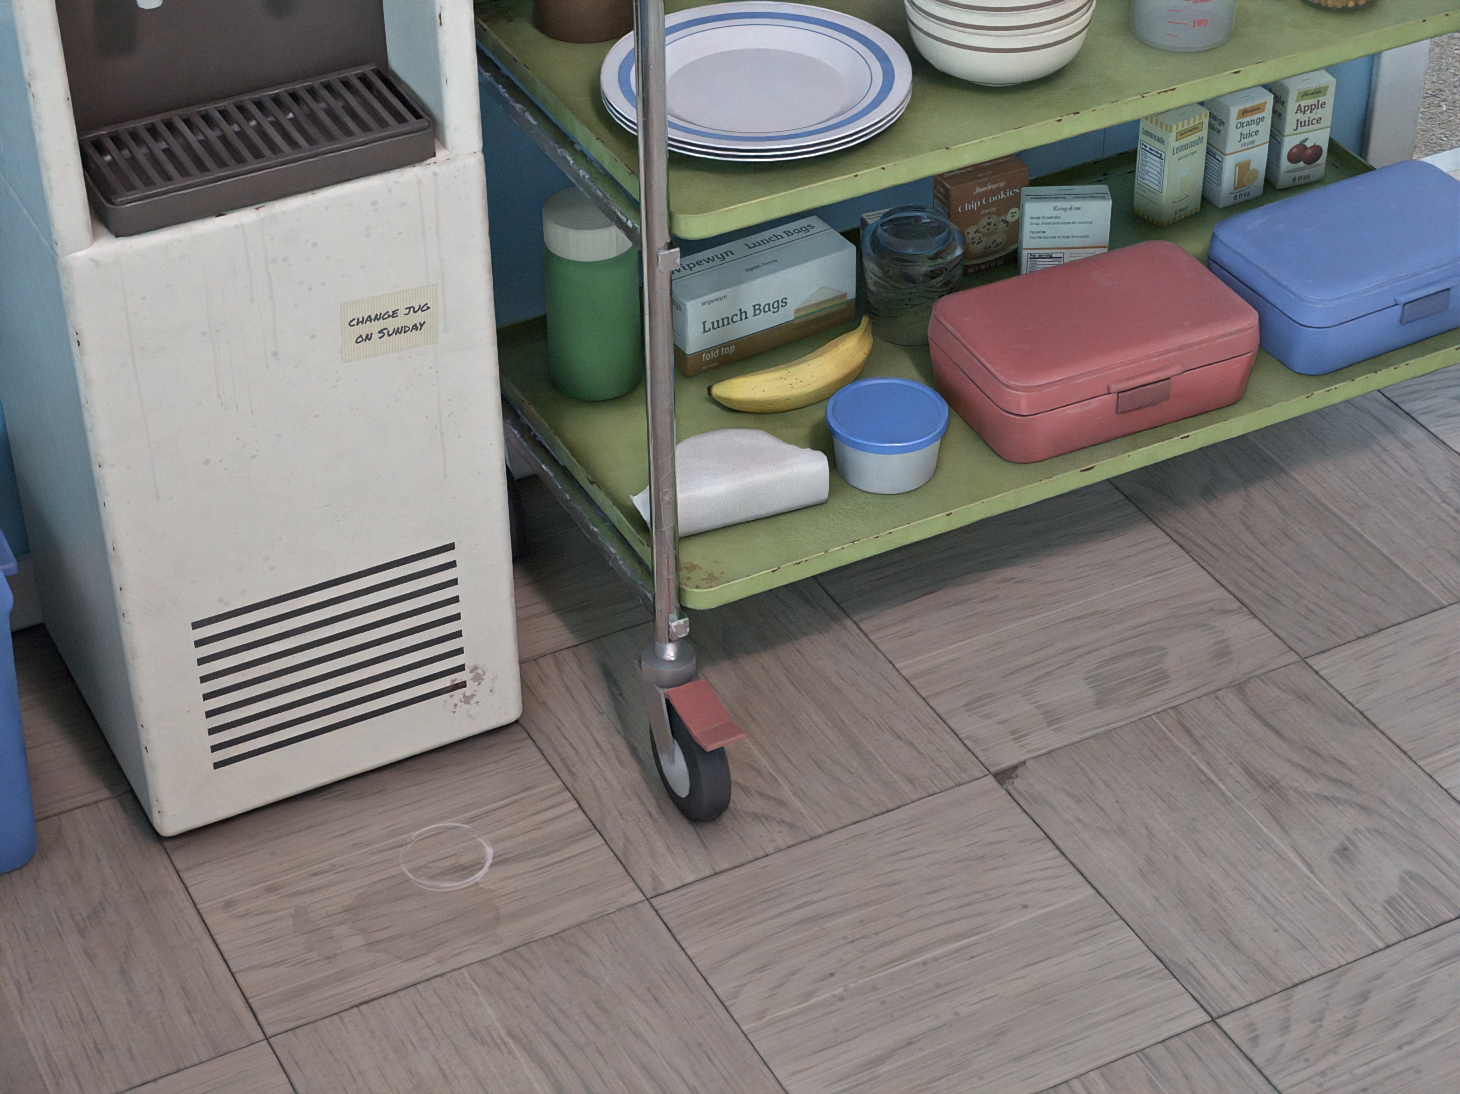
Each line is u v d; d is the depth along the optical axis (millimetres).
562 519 2590
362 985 2128
